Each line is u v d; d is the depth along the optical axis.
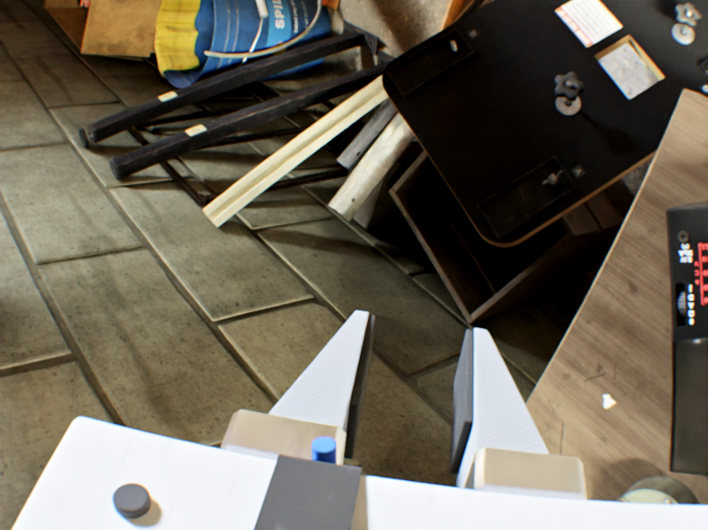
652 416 0.362
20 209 1.019
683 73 0.897
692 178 0.324
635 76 1.089
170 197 1.192
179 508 0.093
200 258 1.054
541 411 0.425
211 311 0.949
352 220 1.315
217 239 1.117
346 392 0.136
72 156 1.222
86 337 0.822
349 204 1.221
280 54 1.468
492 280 1.188
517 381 1.015
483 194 0.955
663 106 0.898
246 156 1.434
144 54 1.718
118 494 0.091
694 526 0.093
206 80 1.380
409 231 1.346
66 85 1.521
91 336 0.827
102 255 0.991
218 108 1.639
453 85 1.003
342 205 1.230
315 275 1.109
